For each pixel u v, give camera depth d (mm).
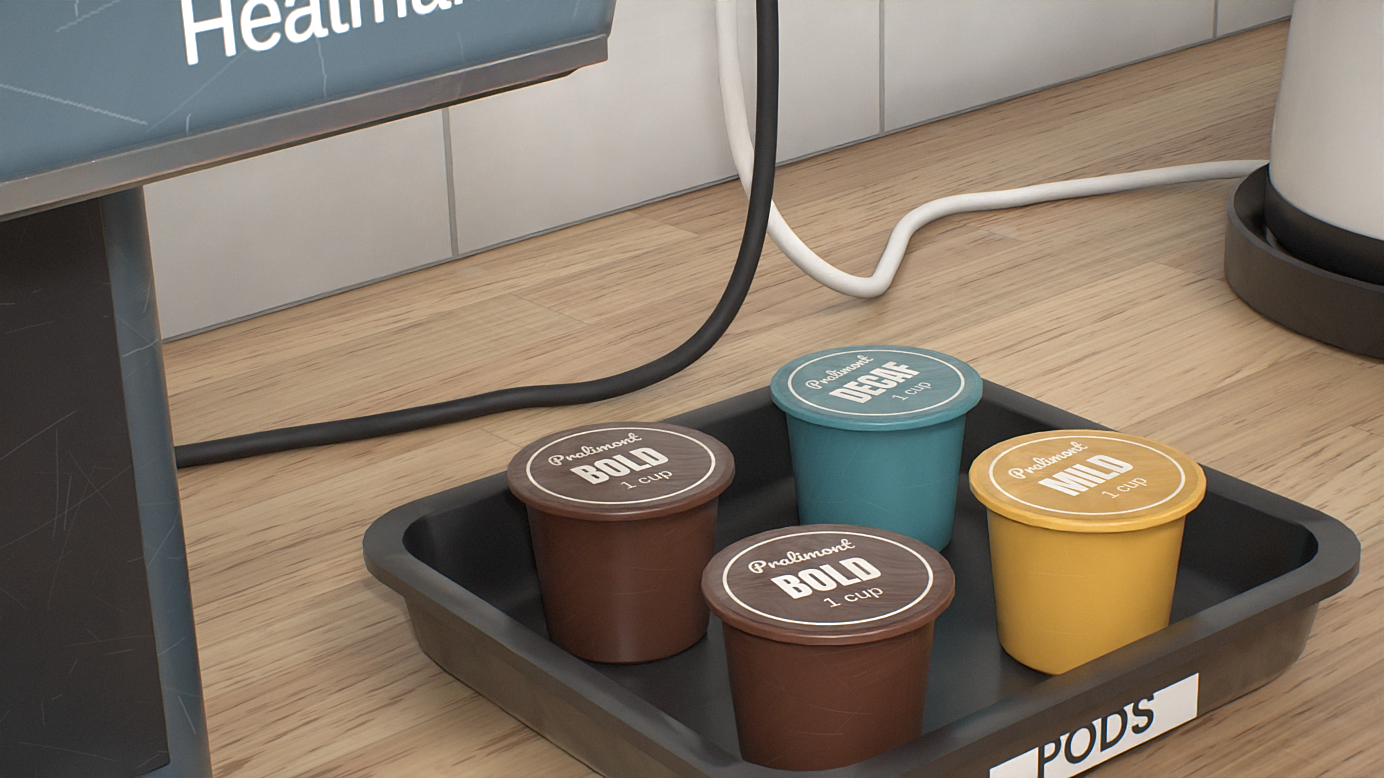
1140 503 527
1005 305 775
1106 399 701
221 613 595
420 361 746
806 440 588
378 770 525
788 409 584
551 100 840
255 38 264
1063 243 828
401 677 563
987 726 474
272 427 702
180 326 768
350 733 540
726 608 488
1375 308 714
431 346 757
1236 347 735
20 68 246
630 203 875
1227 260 783
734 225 857
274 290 787
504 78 287
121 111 255
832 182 899
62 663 407
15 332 385
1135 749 523
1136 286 787
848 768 461
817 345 748
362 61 274
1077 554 526
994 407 624
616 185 869
